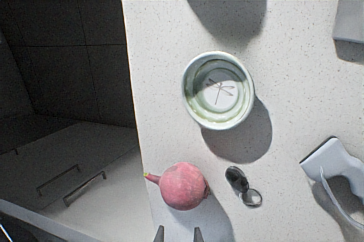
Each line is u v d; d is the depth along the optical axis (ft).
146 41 0.970
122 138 4.076
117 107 4.828
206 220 1.397
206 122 1.006
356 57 0.755
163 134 1.190
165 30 0.920
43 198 2.547
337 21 0.693
